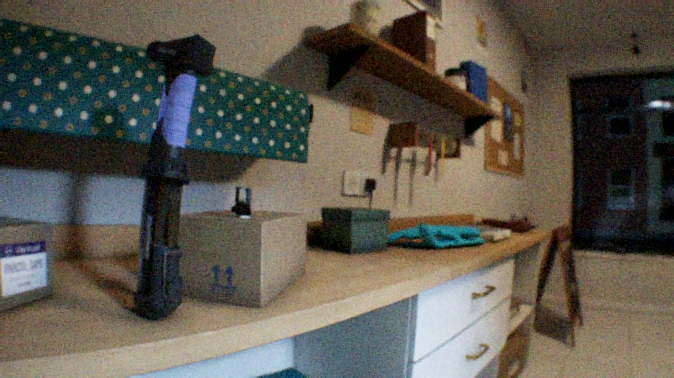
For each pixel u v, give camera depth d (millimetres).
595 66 3105
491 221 1728
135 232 665
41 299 331
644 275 2706
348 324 865
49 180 534
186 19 760
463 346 955
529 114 3233
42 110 413
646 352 1891
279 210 1007
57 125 435
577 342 2235
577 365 1877
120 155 657
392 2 1442
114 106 512
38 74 403
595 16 2604
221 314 412
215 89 674
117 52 515
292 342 1000
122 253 639
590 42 3116
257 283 457
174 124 382
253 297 457
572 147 3421
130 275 521
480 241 1177
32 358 205
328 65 1154
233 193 888
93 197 609
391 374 771
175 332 335
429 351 794
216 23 827
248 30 906
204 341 347
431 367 806
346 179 1216
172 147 380
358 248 960
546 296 3293
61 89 436
